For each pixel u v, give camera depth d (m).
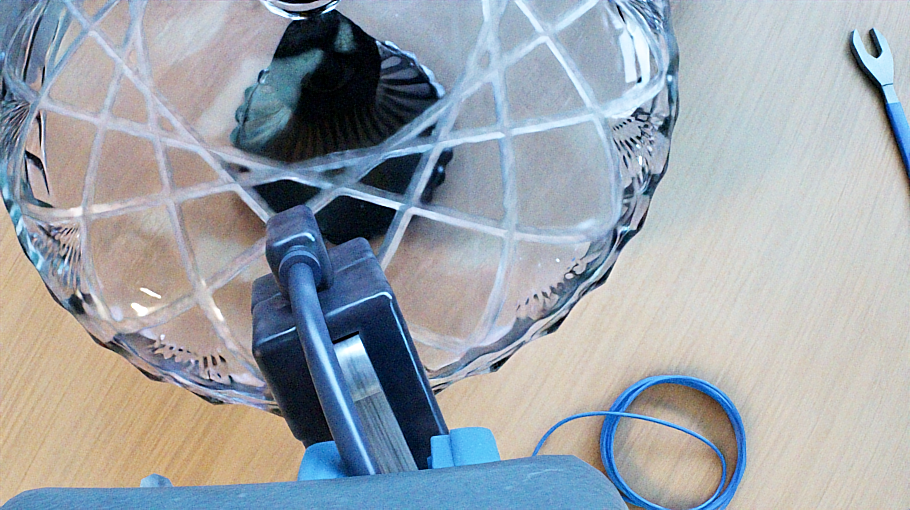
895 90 0.446
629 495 0.369
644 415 0.388
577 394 0.388
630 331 0.397
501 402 0.384
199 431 0.368
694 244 0.410
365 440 0.105
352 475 0.102
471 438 0.113
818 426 0.393
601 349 0.393
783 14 0.449
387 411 0.141
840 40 0.449
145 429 0.366
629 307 0.399
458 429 0.118
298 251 0.140
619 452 0.383
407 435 0.146
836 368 0.401
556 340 0.393
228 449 0.368
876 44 0.450
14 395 0.362
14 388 0.363
